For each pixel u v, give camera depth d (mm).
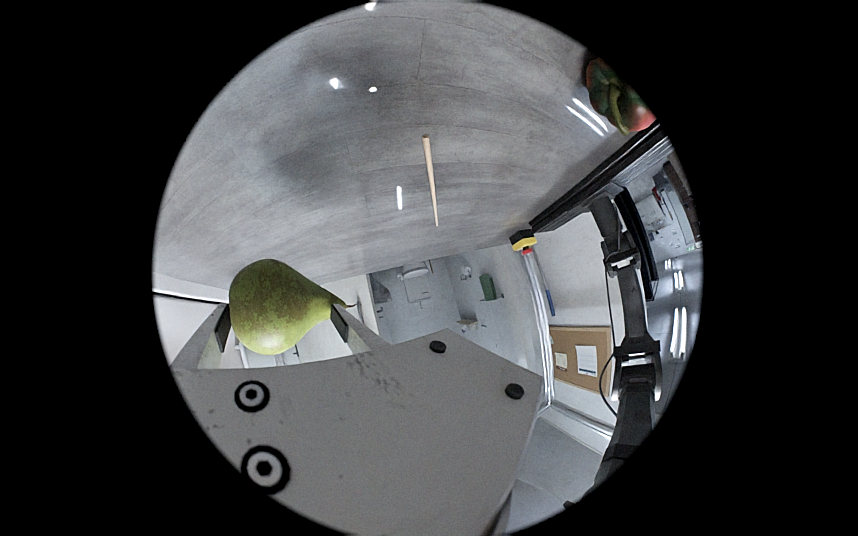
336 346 917
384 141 121
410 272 2325
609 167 149
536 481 330
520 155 166
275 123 56
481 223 381
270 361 538
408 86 71
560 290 820
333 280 516
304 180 127
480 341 2256
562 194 286
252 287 53
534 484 314
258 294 54
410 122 107
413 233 348
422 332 2842
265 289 58
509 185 237
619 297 422
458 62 53
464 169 187
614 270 205
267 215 141
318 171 125
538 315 573
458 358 51
